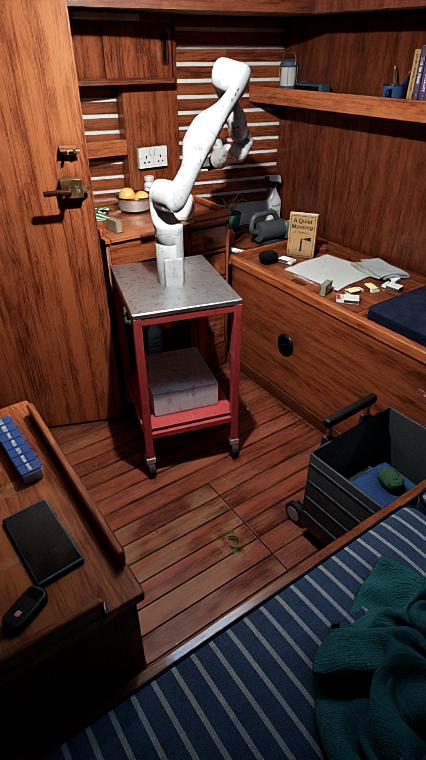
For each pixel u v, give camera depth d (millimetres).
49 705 688
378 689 637
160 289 1615
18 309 1753
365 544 904
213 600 1434
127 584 690
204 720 661
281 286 1971
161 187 1464
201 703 680
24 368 1891
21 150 1477
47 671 646
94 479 1833
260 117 2417
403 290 1941
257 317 2190
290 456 1939
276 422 2115
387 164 2046
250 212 2677
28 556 716
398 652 651
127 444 1995
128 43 1908
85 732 656
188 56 2155
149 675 741
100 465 1895
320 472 1409
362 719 632
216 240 2104
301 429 2076
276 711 668
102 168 2264
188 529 1645
